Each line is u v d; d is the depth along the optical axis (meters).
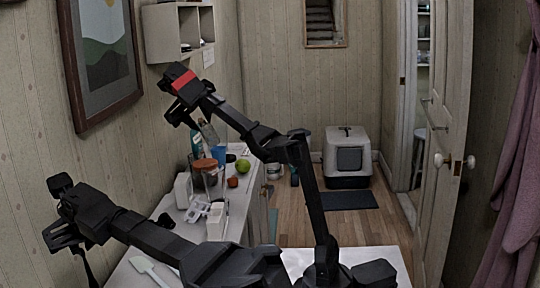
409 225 2.549
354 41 3.302
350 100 3.489
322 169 3.333
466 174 1.548
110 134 1.088
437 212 1.518
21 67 0.681
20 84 0.681
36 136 0.738
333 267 0.871
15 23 0.650
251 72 3.491
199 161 1.590
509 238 0.905
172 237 0.509
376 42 3.283
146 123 1.364
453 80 1.294
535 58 0.874
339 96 3.487
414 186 3.027
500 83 1.201
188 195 1.350
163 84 0.971
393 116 3.006
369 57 3.336
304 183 0.818
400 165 2.940
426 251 1.704
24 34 0.683
